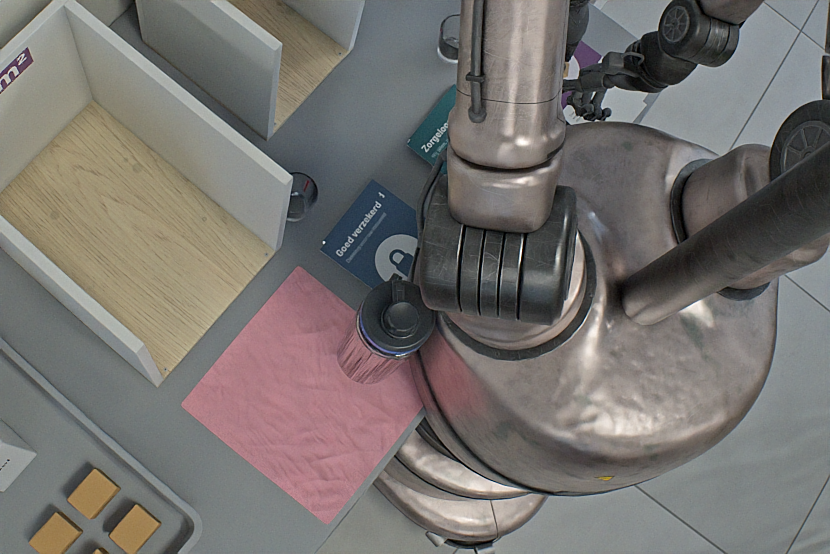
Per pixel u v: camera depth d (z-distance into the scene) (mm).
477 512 1556
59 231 1129
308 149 1214
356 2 1150
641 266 915
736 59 2263
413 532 1776
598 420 857
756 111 2215
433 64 1279
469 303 729
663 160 958
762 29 2307
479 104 659
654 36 1062
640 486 1853
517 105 658
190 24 1082
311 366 1111
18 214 1131
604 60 1042
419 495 1558
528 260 700
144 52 1239
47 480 1024
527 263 700
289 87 1234
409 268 1157
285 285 1144
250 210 1085
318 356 1117
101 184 1158
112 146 1177
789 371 1978
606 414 859
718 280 737
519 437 890
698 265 745
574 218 733
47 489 1020
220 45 1070
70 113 1167
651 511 1835
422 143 1220
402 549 1762
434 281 725
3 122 1029
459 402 958
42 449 1036
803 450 1913
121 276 1118
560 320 804
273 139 1214
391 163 1219
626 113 1270
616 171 951
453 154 703
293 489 1055
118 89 1076
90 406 1064
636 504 1838
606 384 868
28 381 1061
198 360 1100
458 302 736
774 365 1980
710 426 872
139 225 1144
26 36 957
